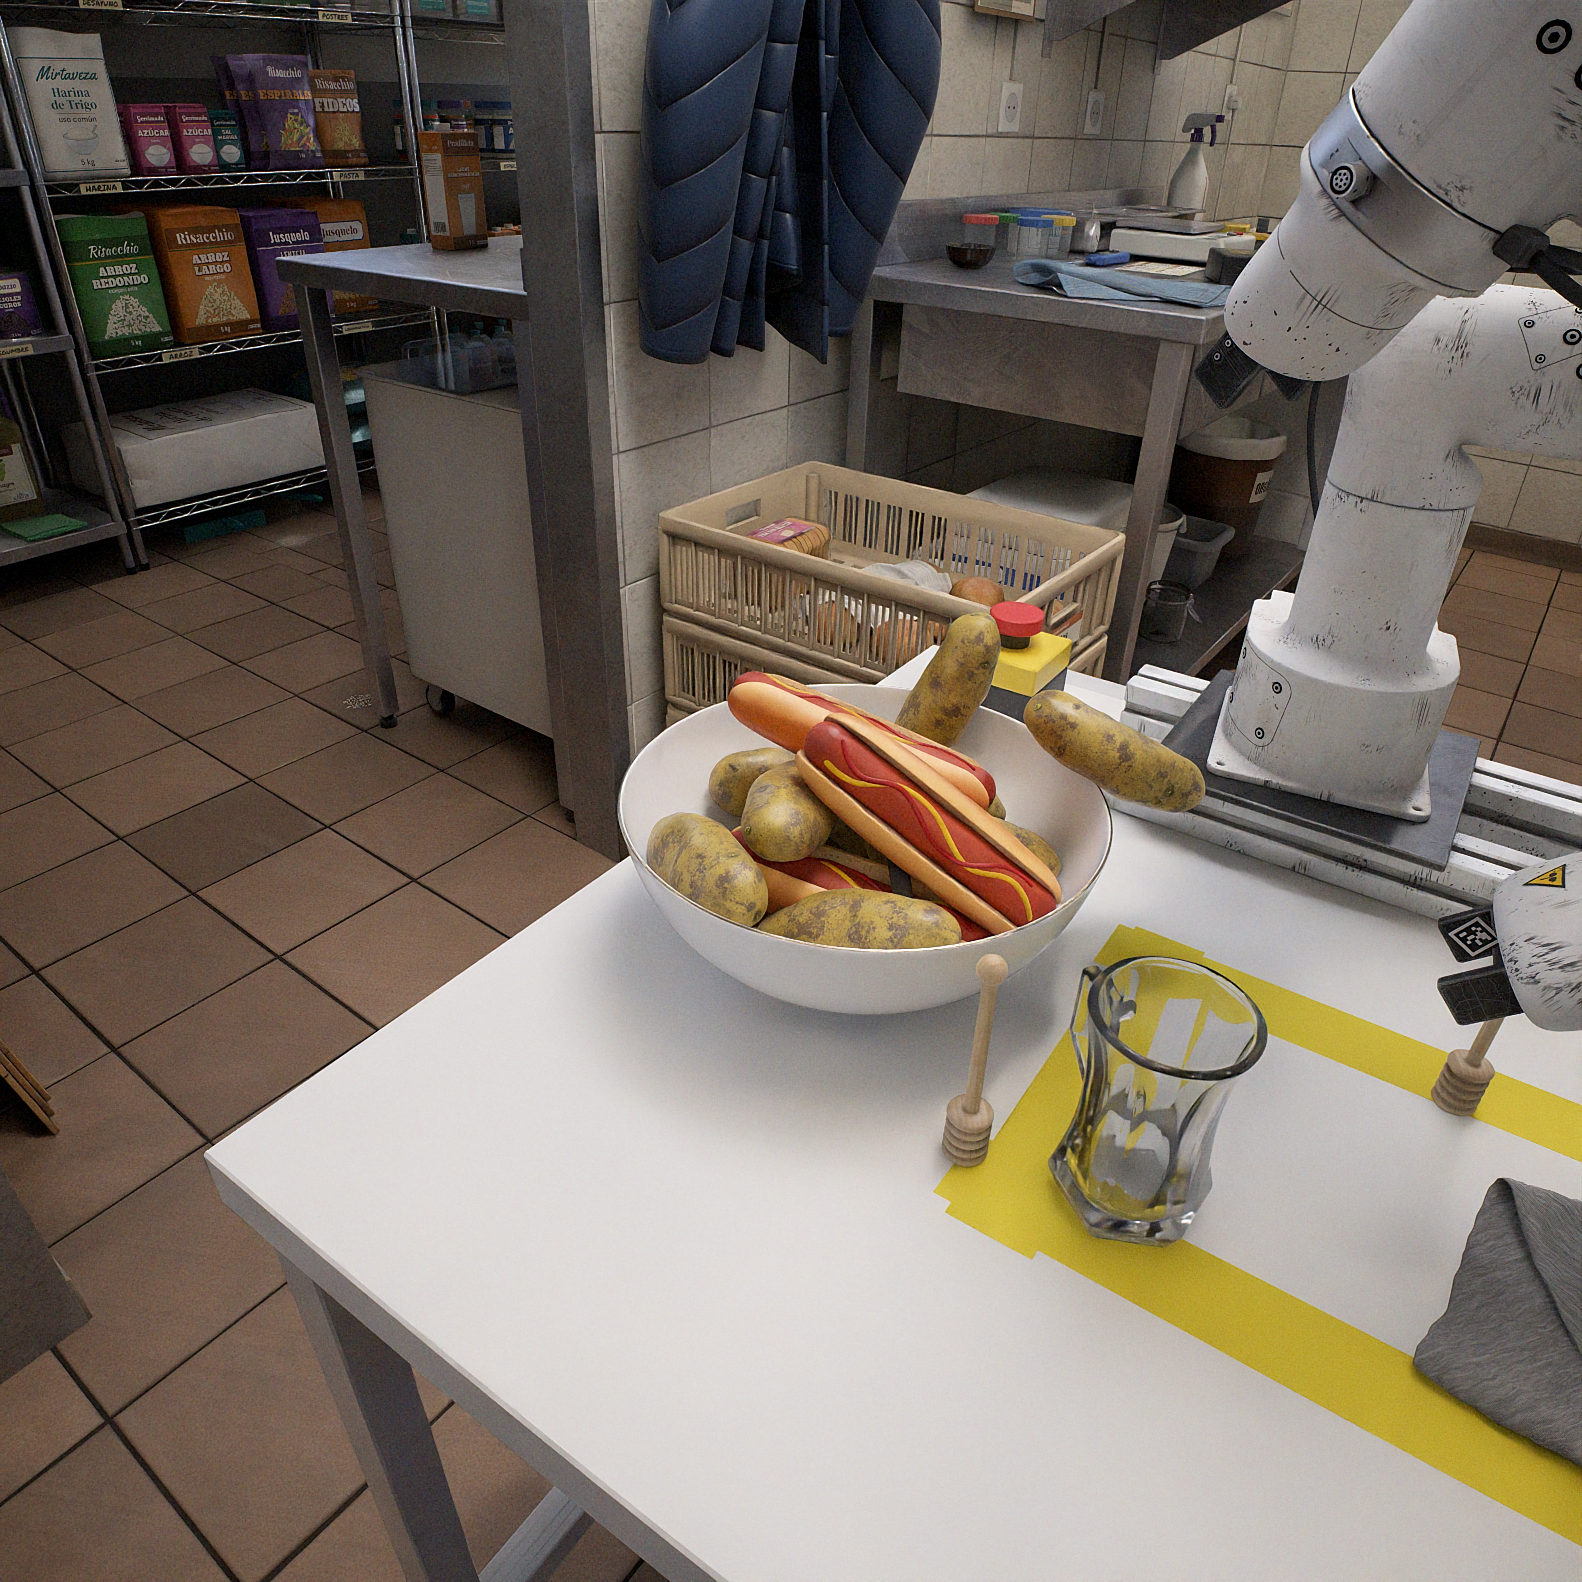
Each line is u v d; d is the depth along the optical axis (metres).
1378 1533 0.351
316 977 1.634
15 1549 0.963
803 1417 0.382
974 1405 0.387
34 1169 1.320
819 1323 0.412
